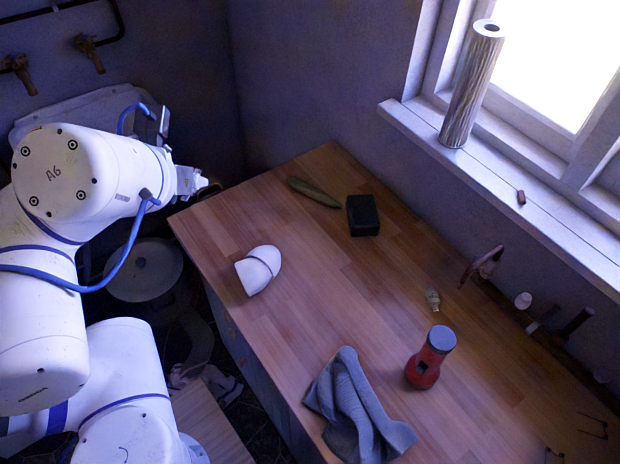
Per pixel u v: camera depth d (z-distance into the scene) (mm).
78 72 1423
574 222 823
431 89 1020
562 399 891
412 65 967
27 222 459
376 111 1049
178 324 1920
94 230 495
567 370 928
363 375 871
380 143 1178
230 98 1855
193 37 1577
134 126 614
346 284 1045
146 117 603
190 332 1890
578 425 861
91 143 418
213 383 1720
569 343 943
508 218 925
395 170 1178
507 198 857
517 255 952
